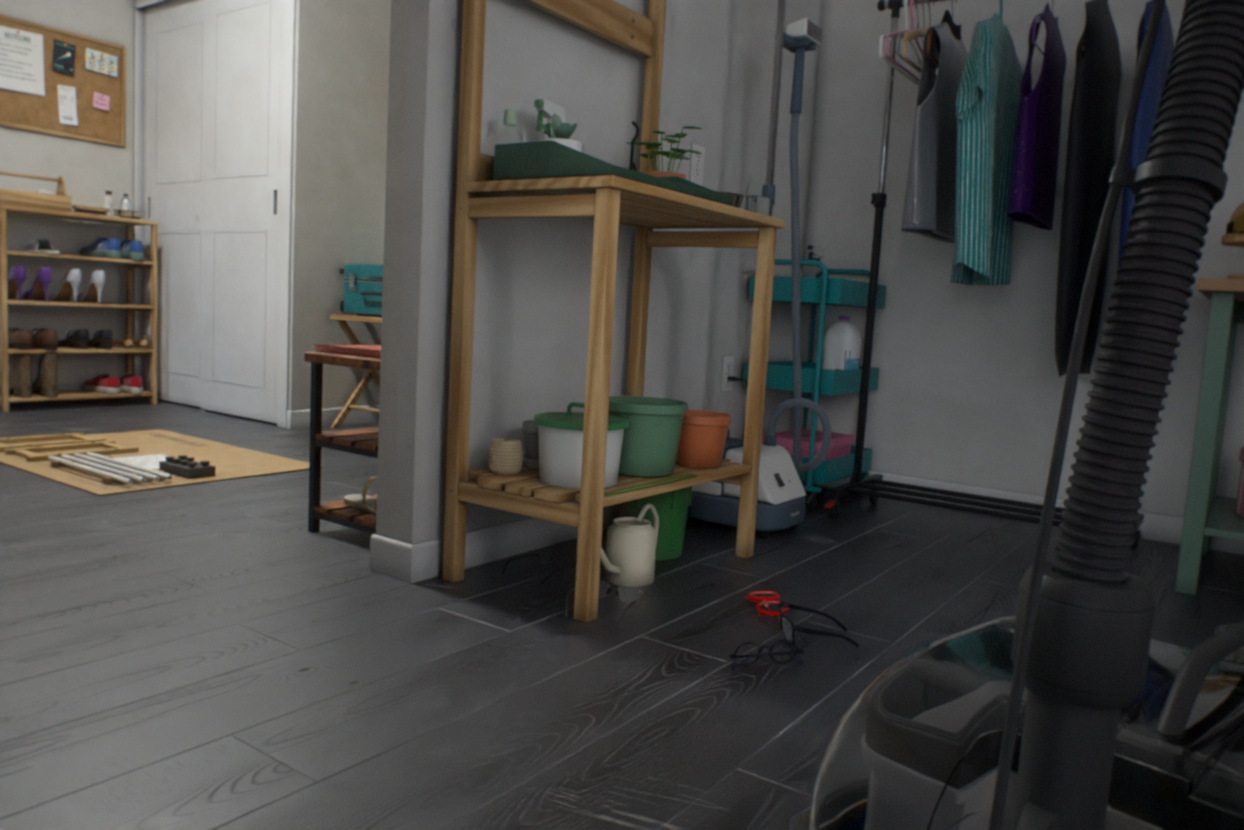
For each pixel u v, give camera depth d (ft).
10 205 13.208
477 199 6.210
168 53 14.991
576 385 7.815
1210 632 6.355
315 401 7.550
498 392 7.030
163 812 3.468
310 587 6.250
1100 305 9.041
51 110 14.379
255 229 13.691
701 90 8.918
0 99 13.786
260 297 13.716
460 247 6.309
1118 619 1.289
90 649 4.967
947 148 9.023
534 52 6.940
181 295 15.169
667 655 5.384
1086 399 9.530
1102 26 7.865
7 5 13.749
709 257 9.388
